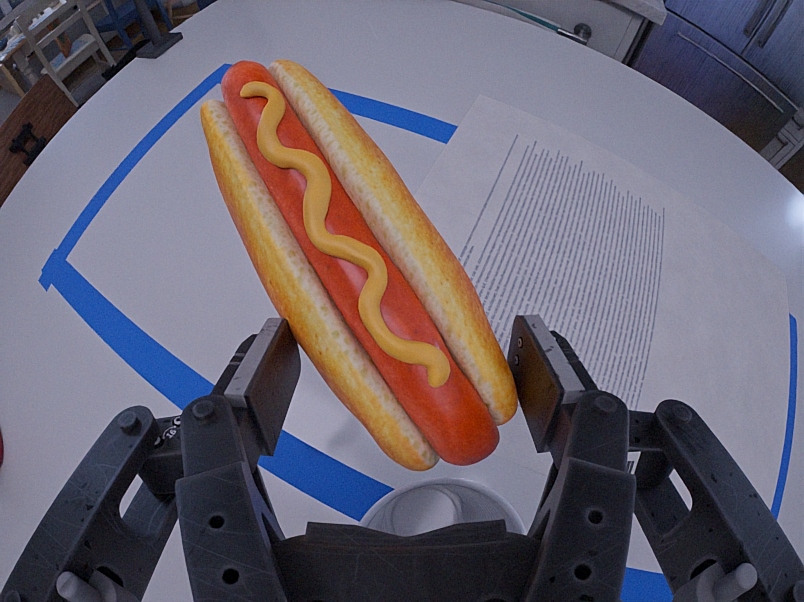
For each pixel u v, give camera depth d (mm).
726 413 199
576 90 331
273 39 357
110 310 218
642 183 280
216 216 250
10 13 1046
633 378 211
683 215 269
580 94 328
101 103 325
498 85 322
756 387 206
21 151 561
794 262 263
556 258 244
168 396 198
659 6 375
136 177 268
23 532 136
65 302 218
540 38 377
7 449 162
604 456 54
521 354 98
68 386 192
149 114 305
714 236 263
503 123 296
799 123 993
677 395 206
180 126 293
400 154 276
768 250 265
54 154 291
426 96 308
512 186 267
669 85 1292
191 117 298
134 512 56
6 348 196
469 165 273
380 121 291
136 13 1427
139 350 208
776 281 249
